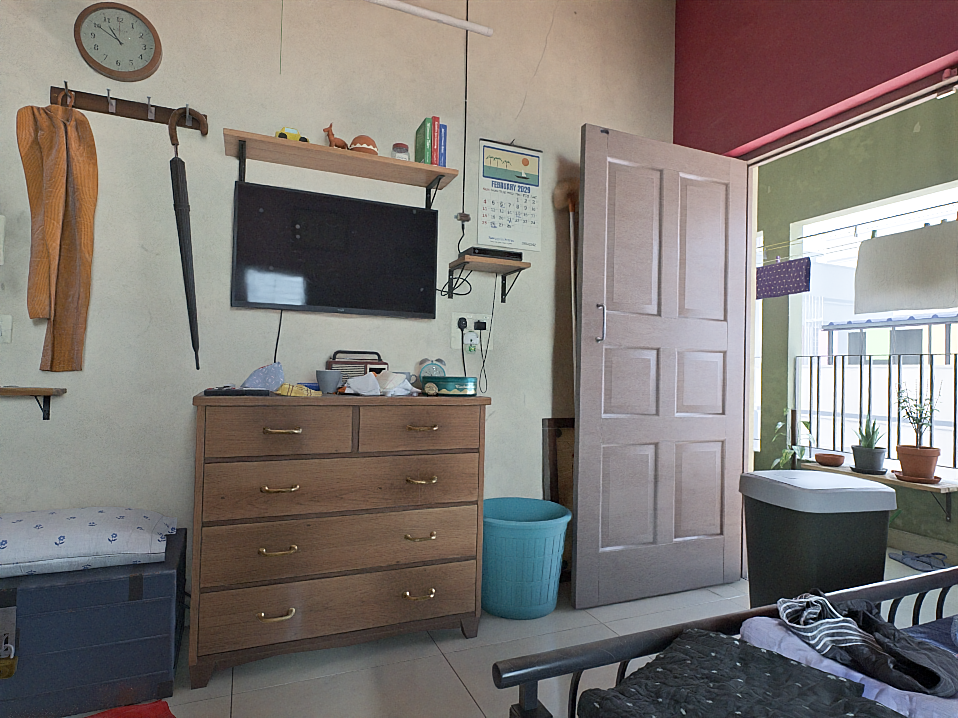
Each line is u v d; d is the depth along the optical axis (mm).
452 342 2241
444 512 1771
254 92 1958
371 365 1994
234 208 1857
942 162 2757
